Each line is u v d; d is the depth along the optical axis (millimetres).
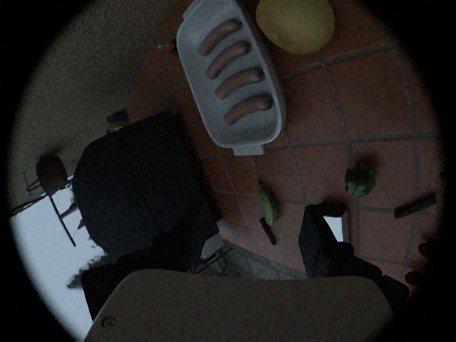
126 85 758
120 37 379
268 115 304
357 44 149
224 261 3323
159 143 489
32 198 2236
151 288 54
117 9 258
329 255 86
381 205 211
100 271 72
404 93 132
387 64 133
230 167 465
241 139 342
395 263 206
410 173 160
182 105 512
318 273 89
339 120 220
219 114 388
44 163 868
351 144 220
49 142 776
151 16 353
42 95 366
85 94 589
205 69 362
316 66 208
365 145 204
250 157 395
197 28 311
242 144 324
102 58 429
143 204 465
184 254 93
